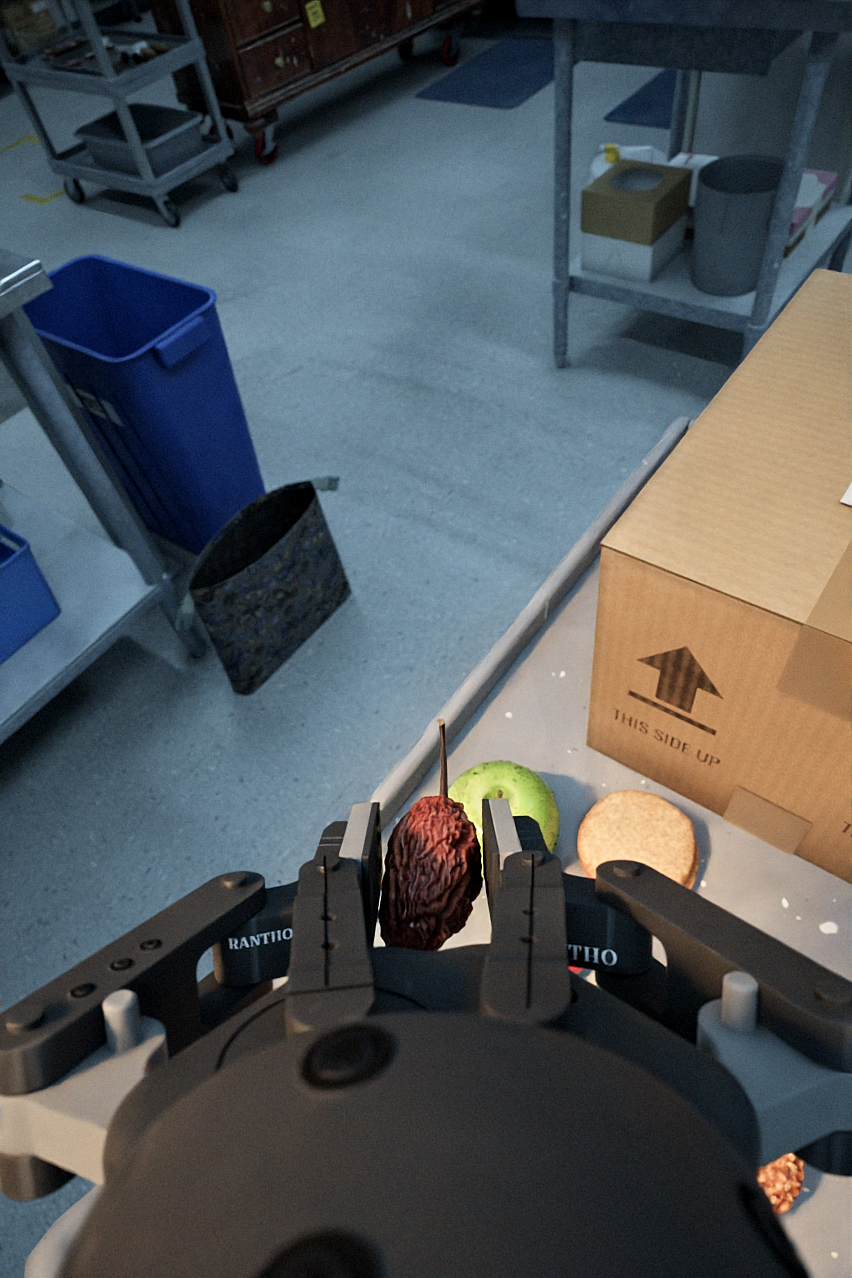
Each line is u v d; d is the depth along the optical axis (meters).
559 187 1.895
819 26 1.352
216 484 1.746
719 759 0.476
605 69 3.746
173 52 2.927
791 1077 0.107
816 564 0.376
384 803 0.532
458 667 1.680
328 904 0.135
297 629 1.710
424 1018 0.071
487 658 0.594
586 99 3.547
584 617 0.642
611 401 2.176
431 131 3.541
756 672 0.399
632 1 1.489
